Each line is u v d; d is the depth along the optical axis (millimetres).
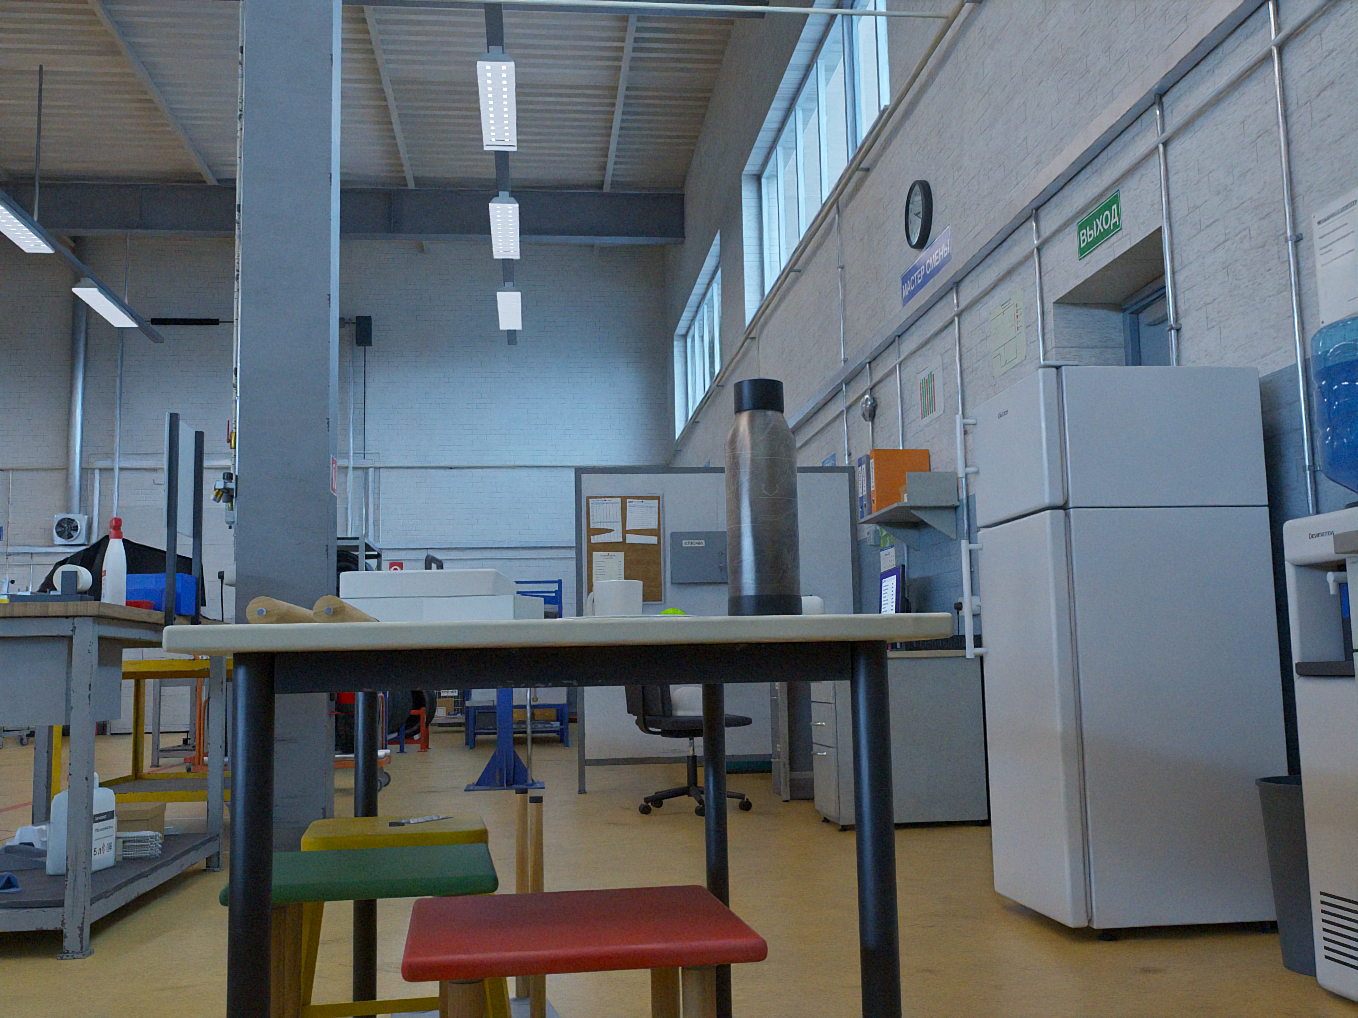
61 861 3868
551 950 1160
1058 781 3352
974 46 5984
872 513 6670
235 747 1273
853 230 8230
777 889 4209
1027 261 5372
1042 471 3440
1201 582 3436
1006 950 3242
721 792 2376
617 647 1335
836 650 1363
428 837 1974
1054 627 3381
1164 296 4809
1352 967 2633
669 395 19034
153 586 4254
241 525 5233
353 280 19017
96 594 4820
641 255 19529
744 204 12457
